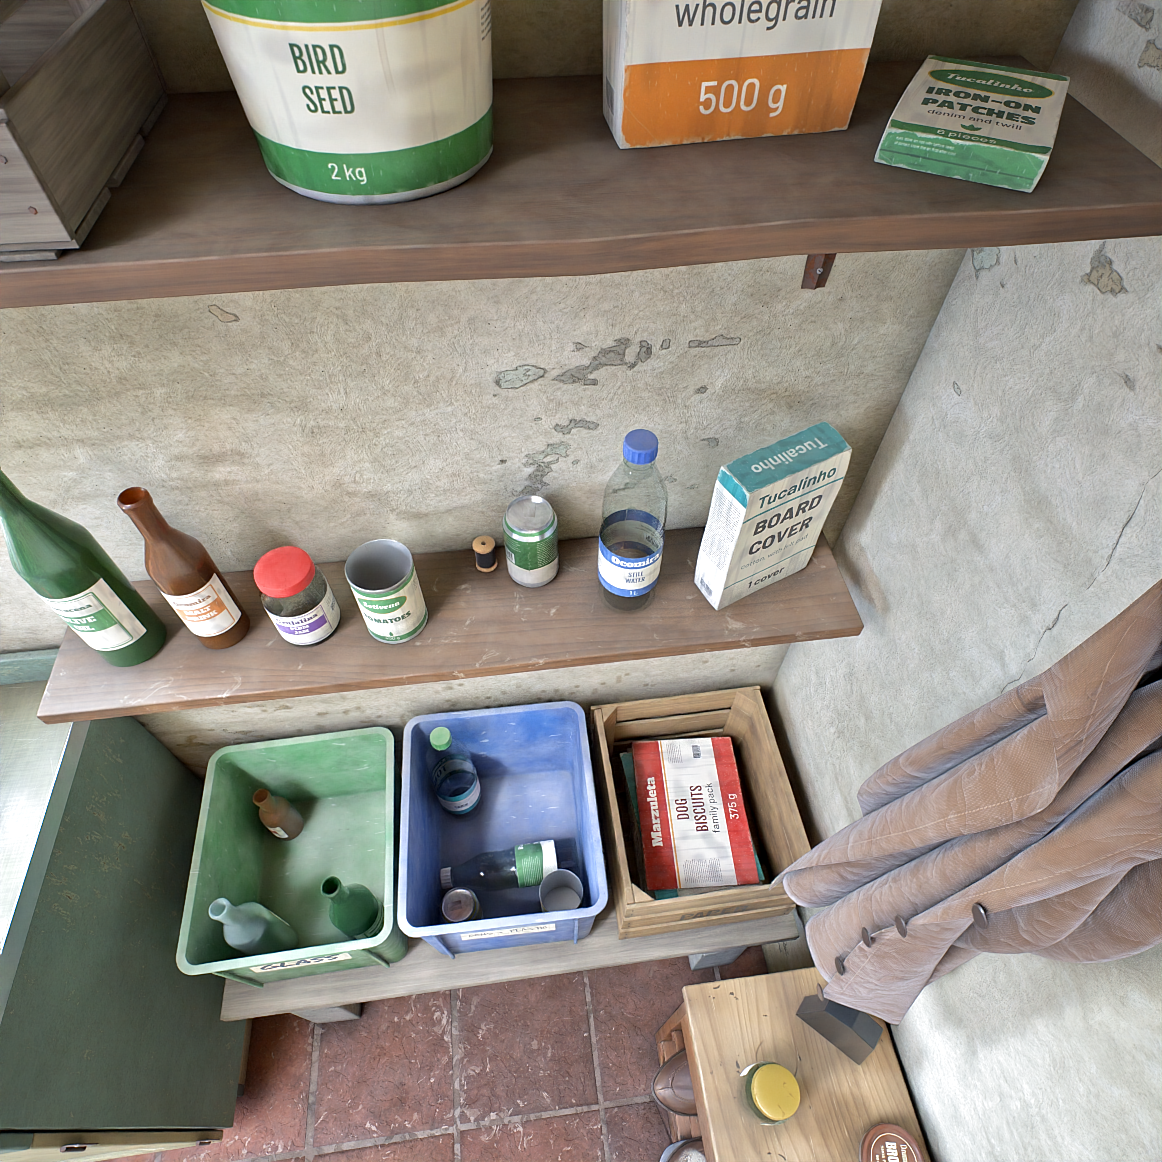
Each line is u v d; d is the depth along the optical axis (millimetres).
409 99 385
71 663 864
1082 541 606
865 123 499
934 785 585
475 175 451
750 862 1273
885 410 871
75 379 702
